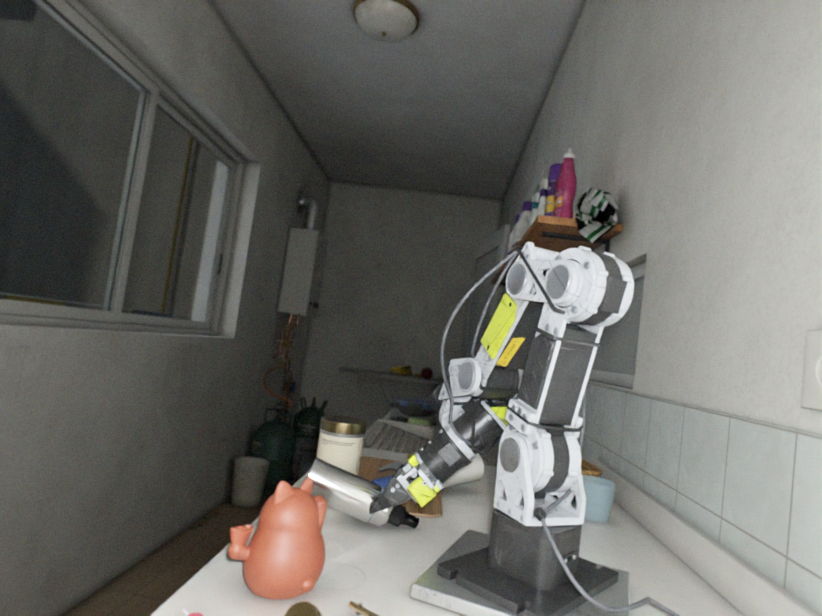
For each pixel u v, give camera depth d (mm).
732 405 695
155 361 2354
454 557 608
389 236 4926
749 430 644
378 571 578
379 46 2623
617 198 1326
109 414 2069
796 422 569
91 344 1910
